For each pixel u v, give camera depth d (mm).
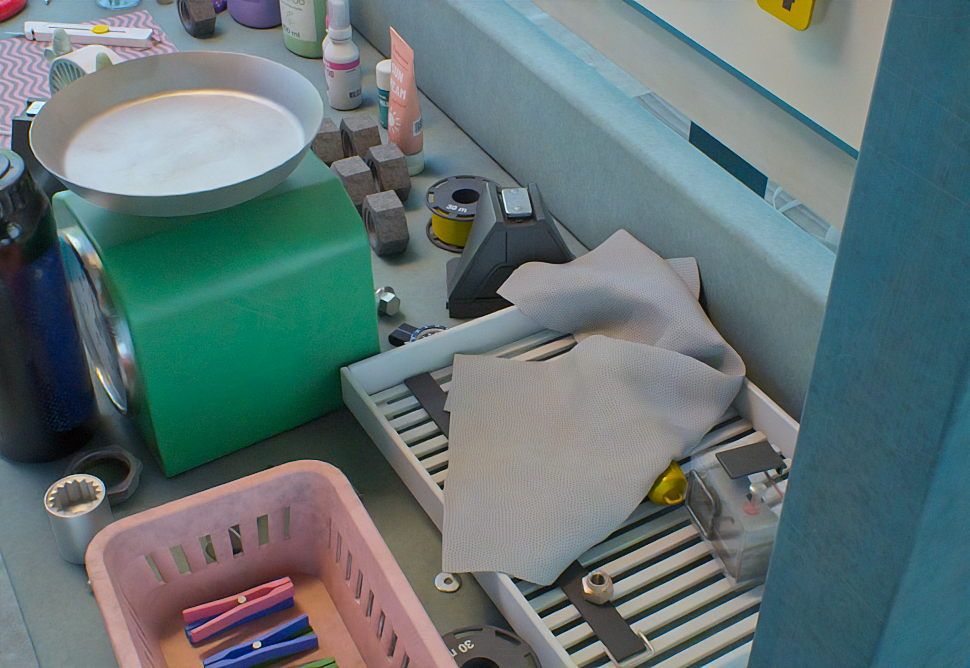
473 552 823
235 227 898
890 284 390
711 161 1028
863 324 408
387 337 1073
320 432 984
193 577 837
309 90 925
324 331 948
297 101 935
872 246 392
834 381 430
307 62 1454
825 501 456
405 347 985
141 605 819
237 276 886
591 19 1058
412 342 990
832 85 796
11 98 1381
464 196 1187
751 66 861
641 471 879
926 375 389
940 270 370
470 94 1285
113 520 889
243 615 826
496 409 971
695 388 950
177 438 923
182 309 872
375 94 1397
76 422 946
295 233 908
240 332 907
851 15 762
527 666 772
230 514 831
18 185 830
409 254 1166
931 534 423
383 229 1134
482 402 976
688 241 1013
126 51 1469
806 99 822
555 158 1167
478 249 1054
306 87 929
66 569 877
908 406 401
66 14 1545
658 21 941
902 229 378
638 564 861
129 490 921
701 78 948
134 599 812
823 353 431
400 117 1224
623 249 1065
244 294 893
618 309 1009
